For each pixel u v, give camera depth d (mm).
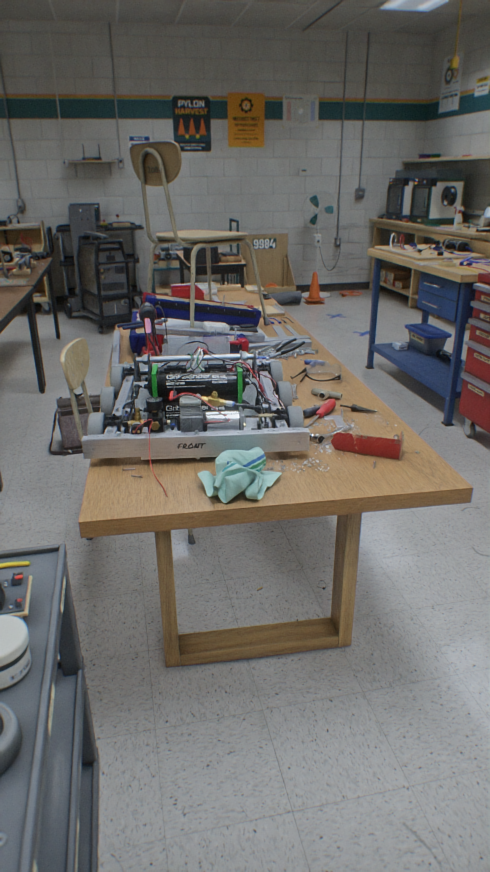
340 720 1648
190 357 1690
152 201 6914
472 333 3179
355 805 1422
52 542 2473
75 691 1184
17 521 2628
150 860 1311
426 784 1469
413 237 7641
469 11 5843
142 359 1679
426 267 3529
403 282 7103
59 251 6920
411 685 1759
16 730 728
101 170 6676
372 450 1504
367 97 6944
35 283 4064
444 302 3453
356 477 1406
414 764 1521
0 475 2860
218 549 2416
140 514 1262
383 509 1340
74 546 2445
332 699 1715
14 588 983
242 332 2462
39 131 6402
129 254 7013
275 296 6835
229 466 1308
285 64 6632
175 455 1473
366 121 7048
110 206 6842
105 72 6312
